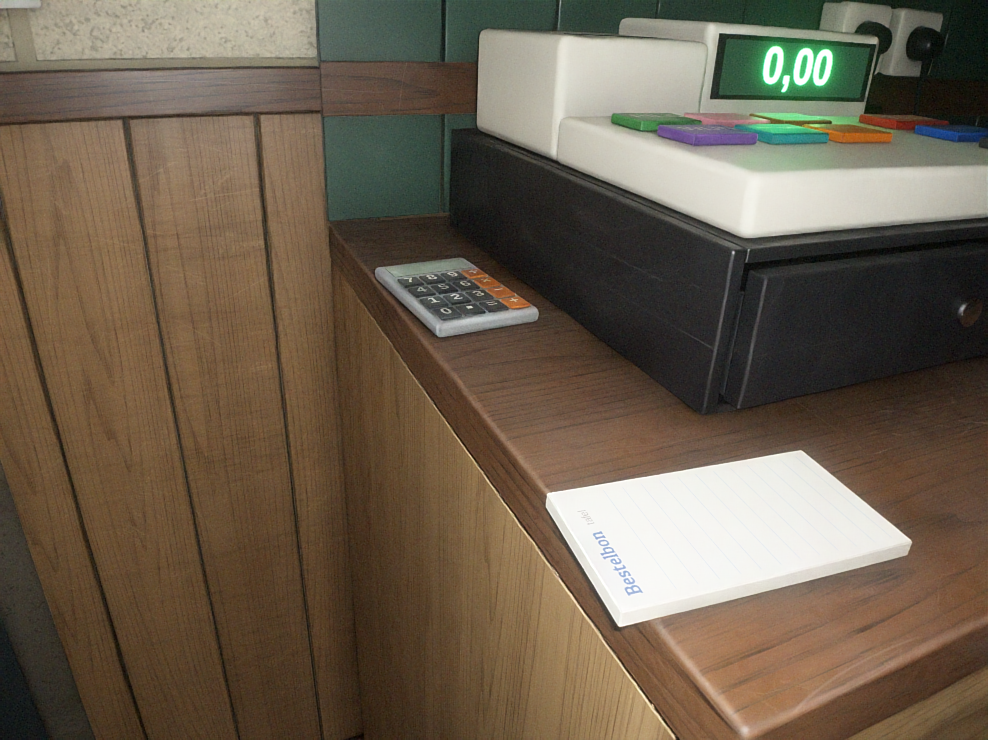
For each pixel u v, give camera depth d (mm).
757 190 360
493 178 608
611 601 267
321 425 842
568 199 498
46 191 627
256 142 685
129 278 687
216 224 700
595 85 527
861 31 845
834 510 318
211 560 857
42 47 588
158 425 761
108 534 789
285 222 727
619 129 474
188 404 765
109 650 851
